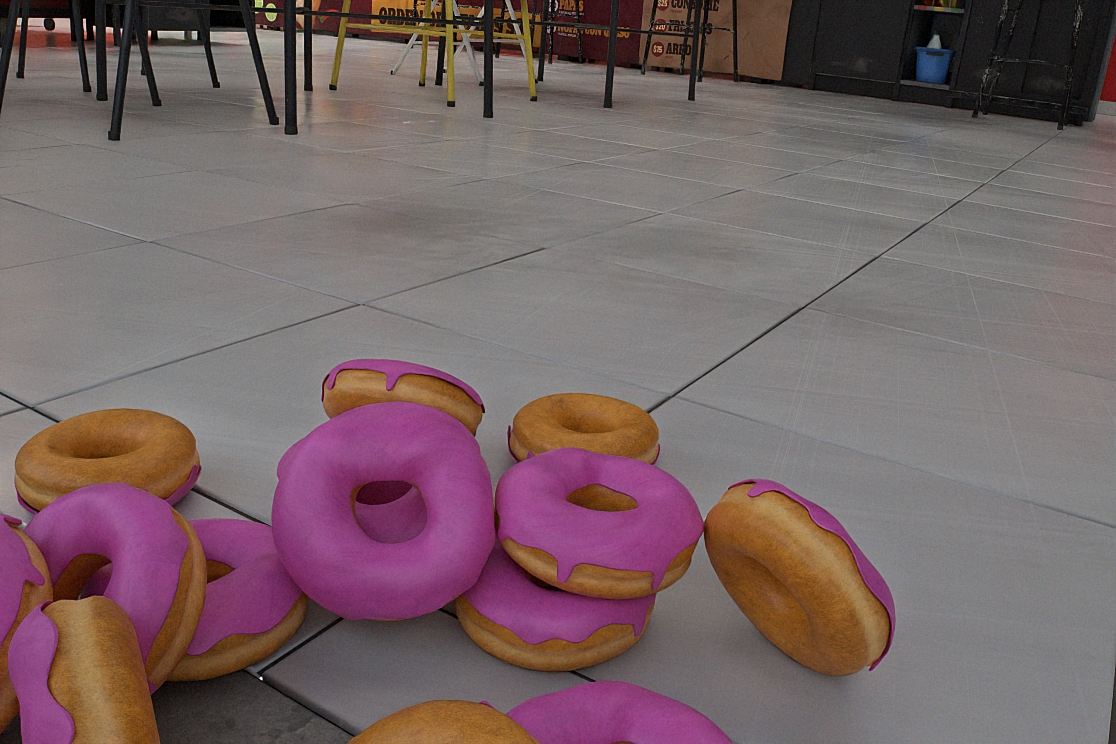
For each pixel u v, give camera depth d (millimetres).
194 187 1391
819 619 395
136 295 899
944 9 4545
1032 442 734
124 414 564
